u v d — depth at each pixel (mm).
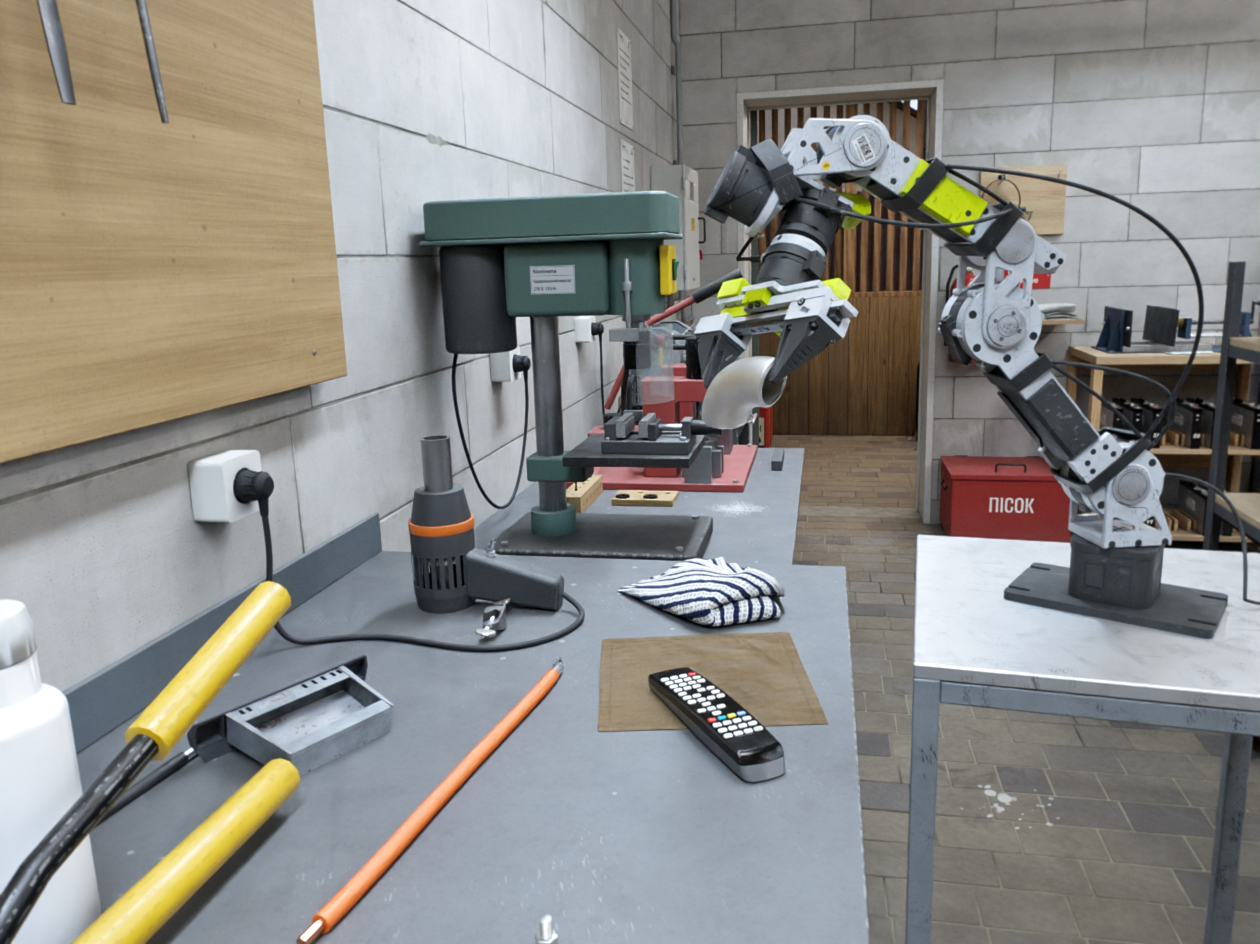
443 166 1660
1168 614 993
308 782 779
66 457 839
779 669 962
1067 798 2235
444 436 1155
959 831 2121
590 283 1498
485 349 1556
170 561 973
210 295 976
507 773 783
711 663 981
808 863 655
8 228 734
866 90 4195
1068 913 1849
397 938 594
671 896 626
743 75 4287
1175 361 3740
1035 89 4060
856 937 583
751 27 4241
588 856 670
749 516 1829
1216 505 2538
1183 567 1165
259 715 824
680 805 729
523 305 1528
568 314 1519
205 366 969
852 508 4839
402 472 1510
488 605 1172
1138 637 961
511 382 2031
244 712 833
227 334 1004
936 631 993
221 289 993
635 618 1114
